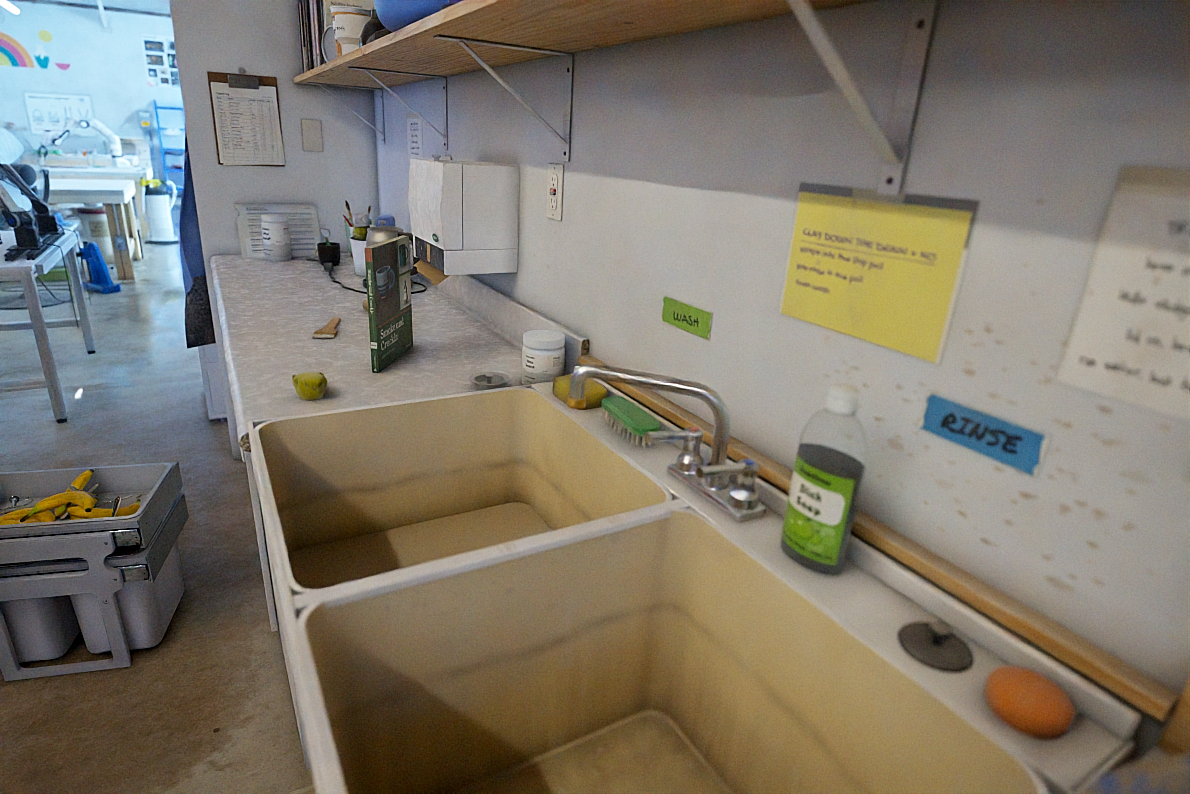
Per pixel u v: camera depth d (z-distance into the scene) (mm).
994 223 635
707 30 942
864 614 700
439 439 1239
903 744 631
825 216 806
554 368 1336
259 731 1558
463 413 1248
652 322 1158
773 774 796
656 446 1072
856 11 732
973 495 689
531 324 1549
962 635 676
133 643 1741
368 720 745
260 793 1410
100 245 6014
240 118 2423
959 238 666
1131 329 547
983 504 681
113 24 11685
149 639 1751
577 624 866
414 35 1163
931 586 705
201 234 2491
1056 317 598
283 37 2411
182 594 1969
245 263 2416
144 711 1586
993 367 654
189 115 2347
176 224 9415
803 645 734
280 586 706
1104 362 567
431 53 1395
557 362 1336
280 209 2590
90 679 1665
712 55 940
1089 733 562
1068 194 576
